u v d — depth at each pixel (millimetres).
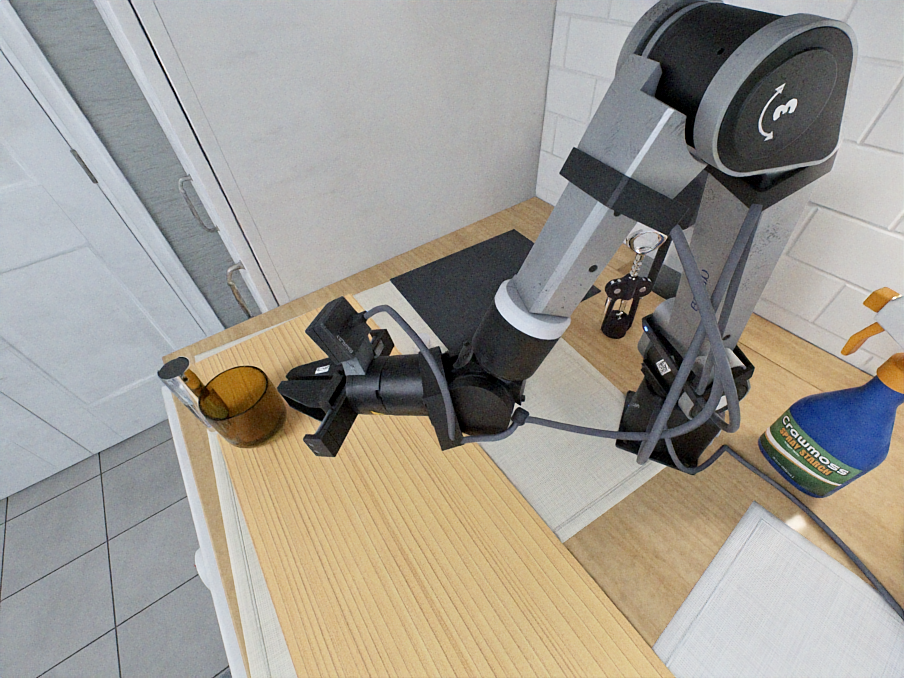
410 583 395
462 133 712
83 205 1180
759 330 609
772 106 173
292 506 451
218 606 426
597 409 525
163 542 1417
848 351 371
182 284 1458
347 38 525
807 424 408
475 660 352
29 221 1132
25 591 1328
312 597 390
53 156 1085
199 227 1394
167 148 1217
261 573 408
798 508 431
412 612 378
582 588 386
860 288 512
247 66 481
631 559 404
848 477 394
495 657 353
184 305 1524
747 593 380
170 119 470
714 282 302
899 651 346
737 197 245
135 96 1110
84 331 1375
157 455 1652
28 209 1116
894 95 417
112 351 1466
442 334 624
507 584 391
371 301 690
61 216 1165
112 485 1571
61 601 1304
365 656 357
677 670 344
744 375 348
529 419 323
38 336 1305
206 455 502
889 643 350
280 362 600
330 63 530
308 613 381
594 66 667
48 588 1331
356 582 397
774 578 387
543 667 347
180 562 1370
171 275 1419
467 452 488
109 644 1220
